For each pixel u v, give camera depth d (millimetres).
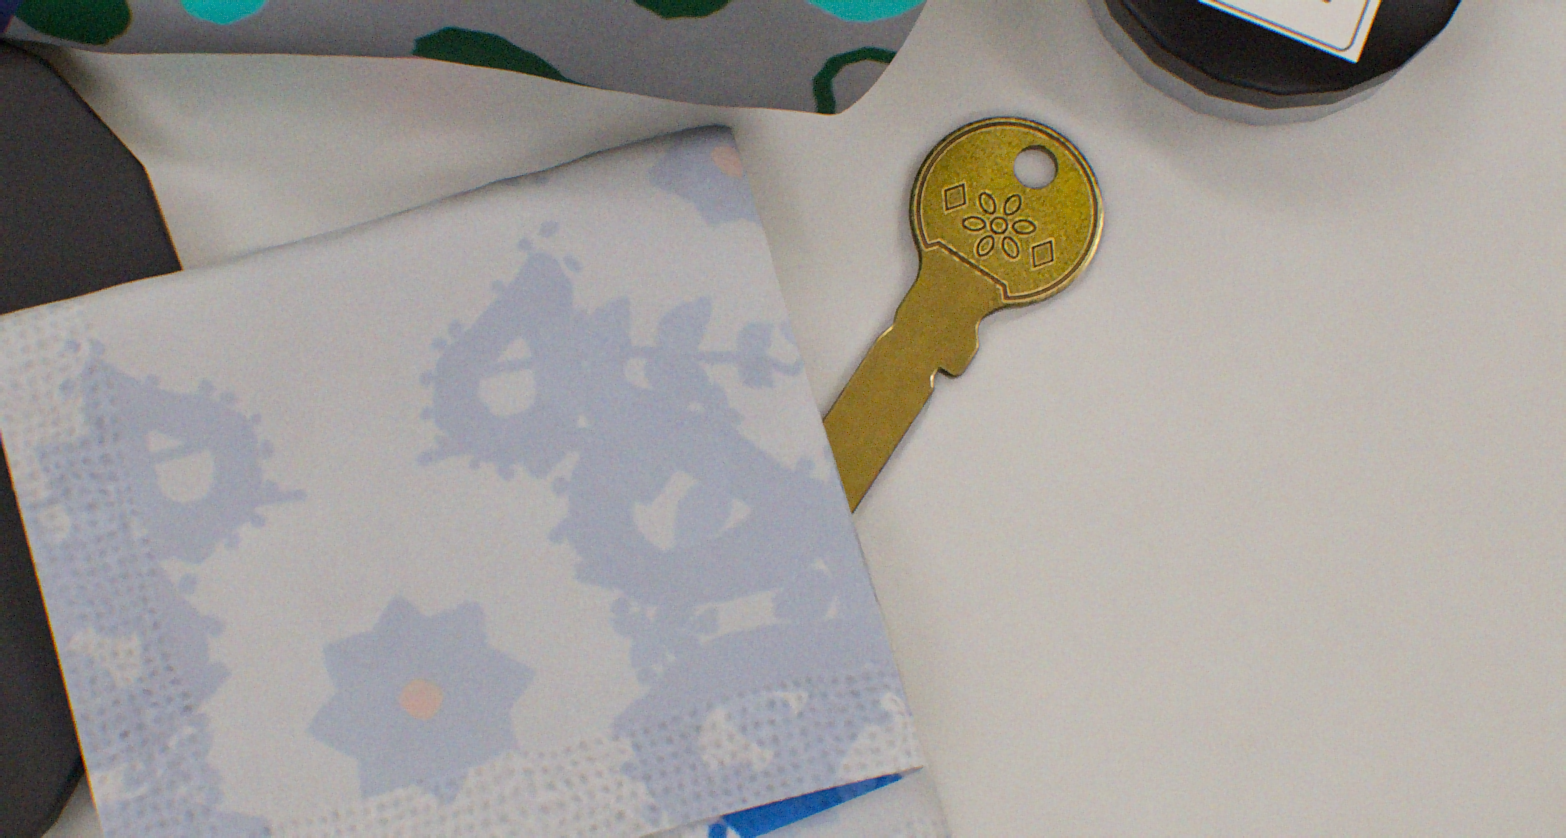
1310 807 545
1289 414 554
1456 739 548
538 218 544
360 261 539
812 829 538
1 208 541
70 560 526
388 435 541
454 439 543
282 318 535
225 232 551
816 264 554
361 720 536
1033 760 544
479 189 547
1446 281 558
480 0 517
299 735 534
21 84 544
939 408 552
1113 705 546
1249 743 546
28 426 523
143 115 553
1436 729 548
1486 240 560
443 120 555
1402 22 541
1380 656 549
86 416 526
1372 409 555
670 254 545
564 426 544
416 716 537
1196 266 557
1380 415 555
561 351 545
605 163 548
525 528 542
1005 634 547
